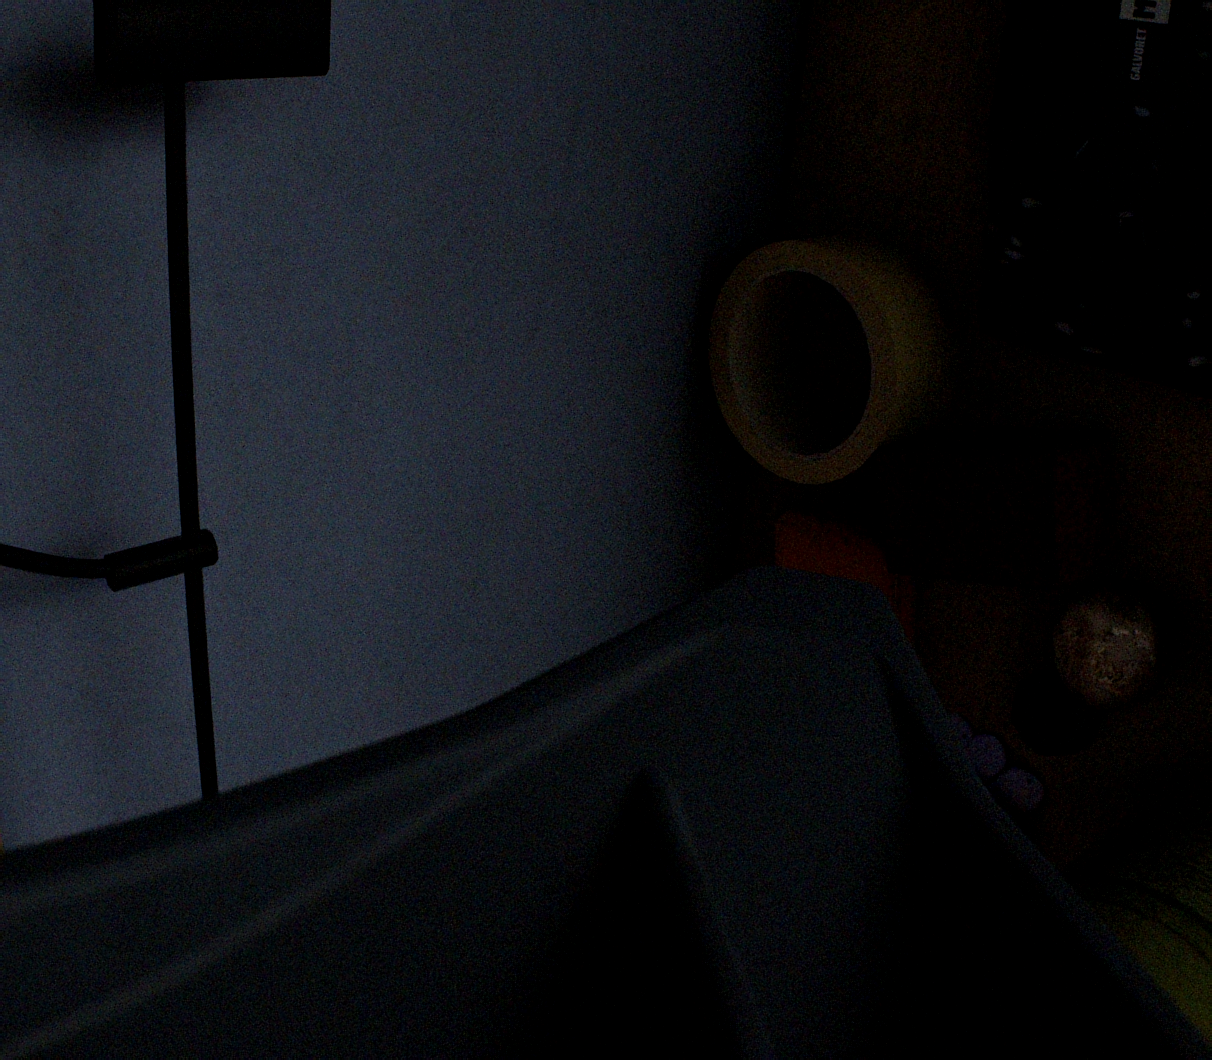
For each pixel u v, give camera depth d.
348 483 0.457
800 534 0.556
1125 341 0.431
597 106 0.469
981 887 0.076
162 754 0.444
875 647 0.098
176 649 0.432
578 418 0.526
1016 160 0.447
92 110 0.342
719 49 0.501
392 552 0.484
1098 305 0.435
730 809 0.079
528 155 0.456
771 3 0.511
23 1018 0.052
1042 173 0.441
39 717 0.403
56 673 0.402
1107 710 0.492
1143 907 0.371
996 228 0.461
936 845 0.081
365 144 0.408
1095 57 0.412
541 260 0.480
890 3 0.489
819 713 0.089
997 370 0.495
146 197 0.364
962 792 0.082
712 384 0.552
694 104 0.503
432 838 0.071
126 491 0.396
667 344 0.546
